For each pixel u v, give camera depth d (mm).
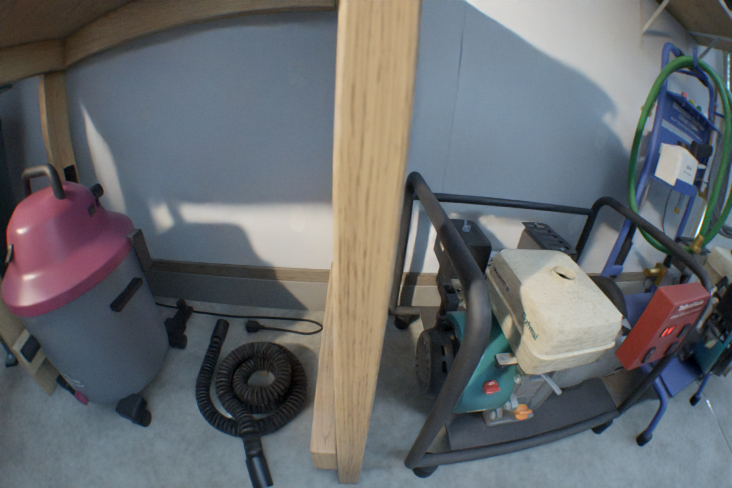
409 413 578
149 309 512
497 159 644
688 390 470
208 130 592
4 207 399
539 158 640
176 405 522
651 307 301
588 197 693
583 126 590
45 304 261
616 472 359
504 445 439
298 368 626
